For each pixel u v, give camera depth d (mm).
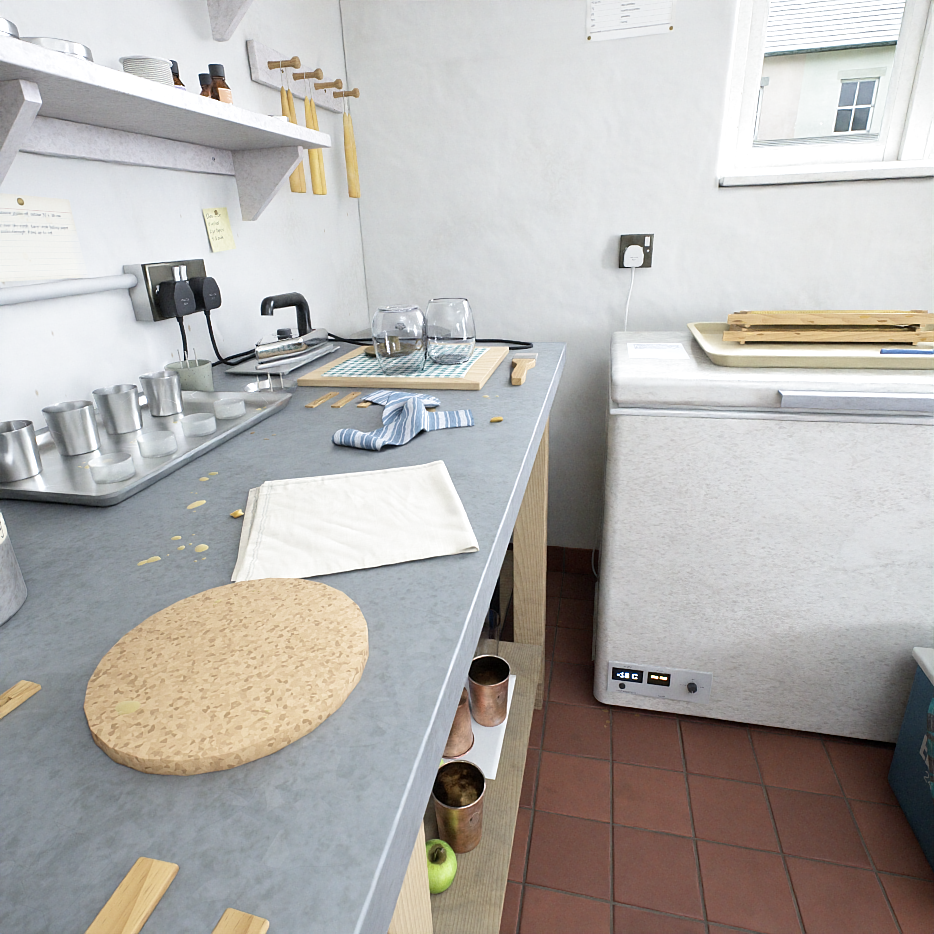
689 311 1651
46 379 793
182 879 227
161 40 963
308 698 299
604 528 1273
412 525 481
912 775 1154
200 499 553
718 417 1118
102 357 880
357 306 1779
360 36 1581
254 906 217
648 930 1008
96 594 411
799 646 1256
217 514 522
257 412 752
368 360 1045
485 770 1082
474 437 688
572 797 1246
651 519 1224
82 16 819
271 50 1233
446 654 341
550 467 1918
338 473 600
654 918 1025
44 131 748
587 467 1890
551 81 1521
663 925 1014
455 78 1567
